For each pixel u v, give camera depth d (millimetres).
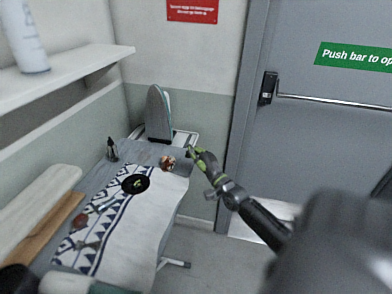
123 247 550
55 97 634
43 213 510
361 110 1032
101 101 856
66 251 532
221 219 1433
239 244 1481
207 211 1443
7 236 449
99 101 843
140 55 894
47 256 521
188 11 758
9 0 357
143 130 1036
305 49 928
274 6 695
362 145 1139
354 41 873
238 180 1202
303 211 215
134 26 829
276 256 174
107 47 688
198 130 1062
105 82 861
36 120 585
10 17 371
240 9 724
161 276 1288
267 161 1337
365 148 1146
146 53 884
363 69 926
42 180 585
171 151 895
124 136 1088
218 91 918
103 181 737
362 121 1063
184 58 864
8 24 376
